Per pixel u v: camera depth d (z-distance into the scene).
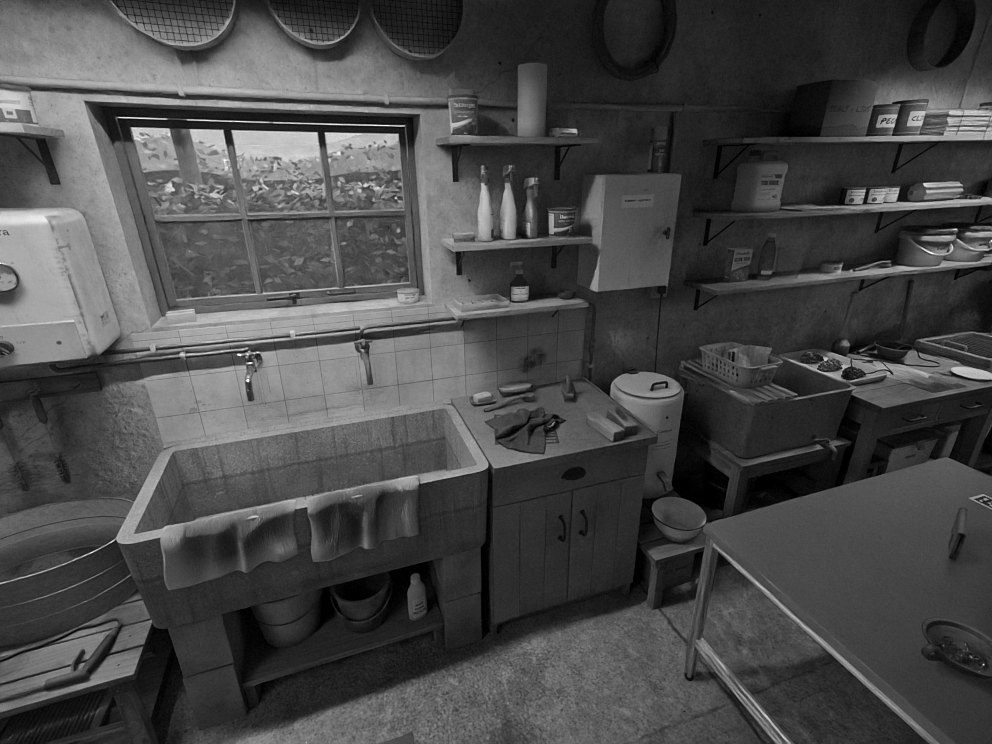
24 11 1.439
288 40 1.646
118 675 1.523
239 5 1.578
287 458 2.031
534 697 1.896
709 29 2.095
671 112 2.166
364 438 2.113
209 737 1.785
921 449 2.783
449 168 1.945
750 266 2.604
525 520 1.938
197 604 1.571
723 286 2.360
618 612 2.246
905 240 2.763
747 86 2.242
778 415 2.264
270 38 1.630
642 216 2.087
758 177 2.210
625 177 2.001
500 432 1.923
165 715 1.858
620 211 2.046
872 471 2.689
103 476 1.927
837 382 2.447
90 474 1.910
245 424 2.024
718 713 1.844
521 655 2.054
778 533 1.675
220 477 1.968
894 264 2.802
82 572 1.621
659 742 1.753
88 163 1.592
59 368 1.714
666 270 2.221
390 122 1.957
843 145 2.527
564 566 2.098
